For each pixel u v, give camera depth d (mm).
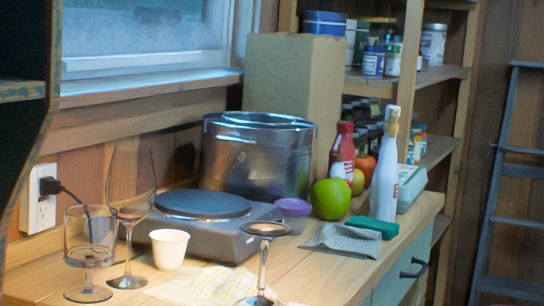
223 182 1682
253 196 1669
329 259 1491
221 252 1382
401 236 1684
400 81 2186
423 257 2078
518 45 3224
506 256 3364
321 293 1309
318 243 1540
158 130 1739
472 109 3329
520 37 3216
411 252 1899
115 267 1356
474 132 3340
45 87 902
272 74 1922
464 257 3433
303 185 1732
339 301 1279
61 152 1421
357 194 2008
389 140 1750
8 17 910
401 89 2189
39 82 891
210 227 1391
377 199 1742
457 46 3315
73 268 1336
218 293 1248
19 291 1217
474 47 3234
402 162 2217
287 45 1898
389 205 1737
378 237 1618
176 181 1852
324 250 1536
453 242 3442
